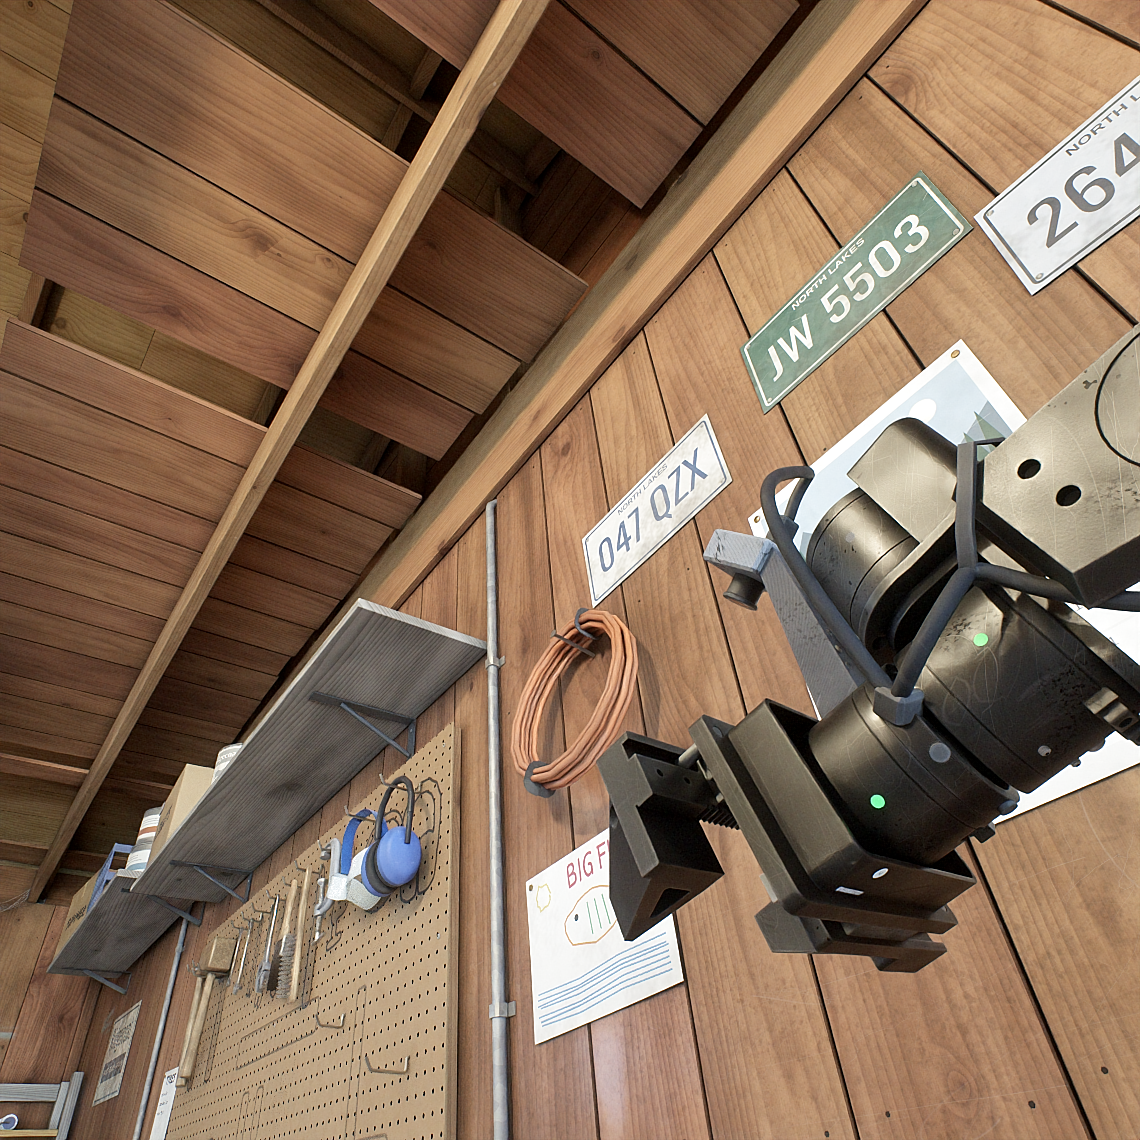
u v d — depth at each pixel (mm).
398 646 1346
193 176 1354
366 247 1470
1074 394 203
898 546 253
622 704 904
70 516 1958
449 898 1146
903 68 977
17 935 3480
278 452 1623
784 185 1112
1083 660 201
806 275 994
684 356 1177
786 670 791
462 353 1682
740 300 1102
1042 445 206
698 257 1229
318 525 2057
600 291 1541
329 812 1783
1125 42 718
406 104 2251
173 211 1398
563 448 1421
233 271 1495
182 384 2697
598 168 1402
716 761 243
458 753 1324
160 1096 2126
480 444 1813
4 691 2539
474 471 1782
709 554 343
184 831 1882
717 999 720
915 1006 571
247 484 1753
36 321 2398
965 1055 532
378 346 1652
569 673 1134
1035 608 209
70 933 2912
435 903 1172
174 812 2042
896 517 257
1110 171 675
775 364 980
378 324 1611
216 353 1632
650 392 1226
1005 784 238
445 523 1754
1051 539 196
